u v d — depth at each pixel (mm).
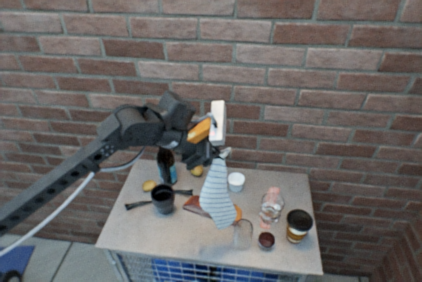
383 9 801
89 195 1571
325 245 1594
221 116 579
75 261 1850
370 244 1529
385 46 863
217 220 877
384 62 894
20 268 1810
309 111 1046
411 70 900
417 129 1034
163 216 1091
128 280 1187
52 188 553
